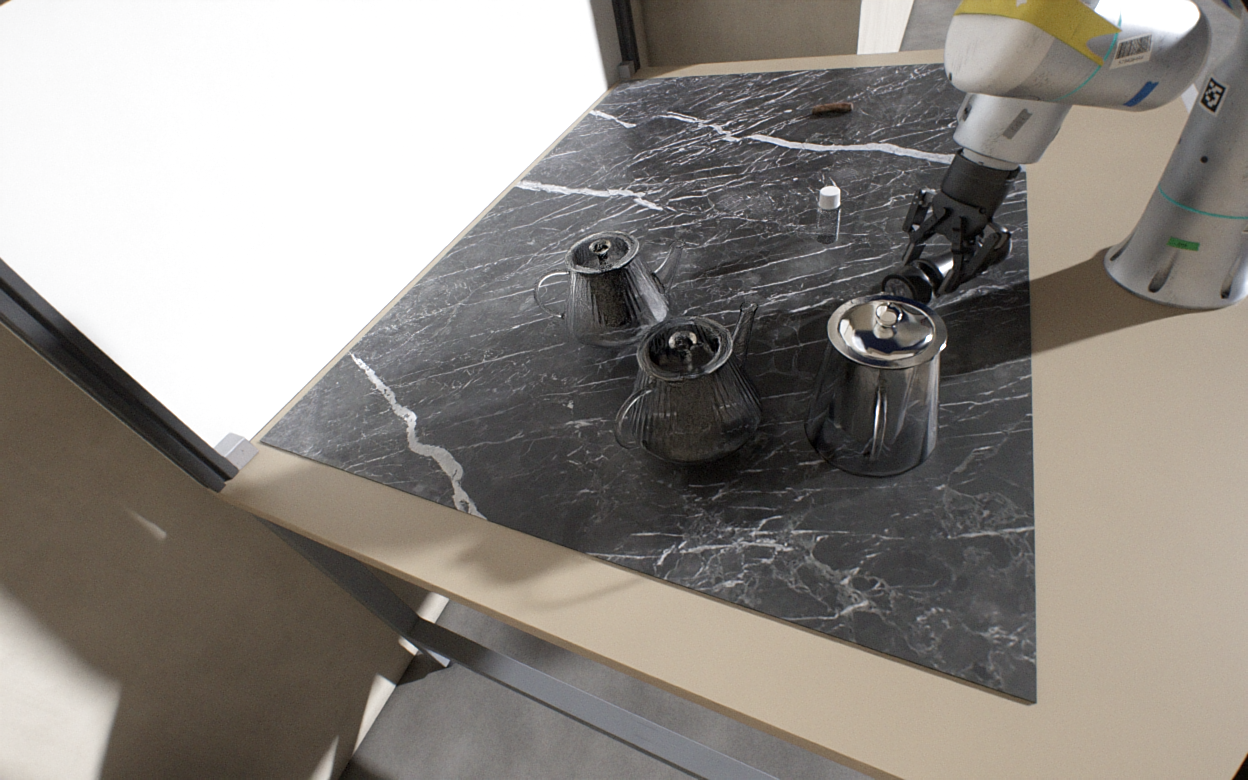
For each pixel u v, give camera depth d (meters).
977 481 0.604
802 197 1.058
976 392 0.682
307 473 0.820
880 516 0.599
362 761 1.278
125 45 0.673
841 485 0.634
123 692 0.839
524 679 1.112
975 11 0.484
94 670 0.800
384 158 1.030
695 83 1.566
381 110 1.006
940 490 0.606
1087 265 0.795
